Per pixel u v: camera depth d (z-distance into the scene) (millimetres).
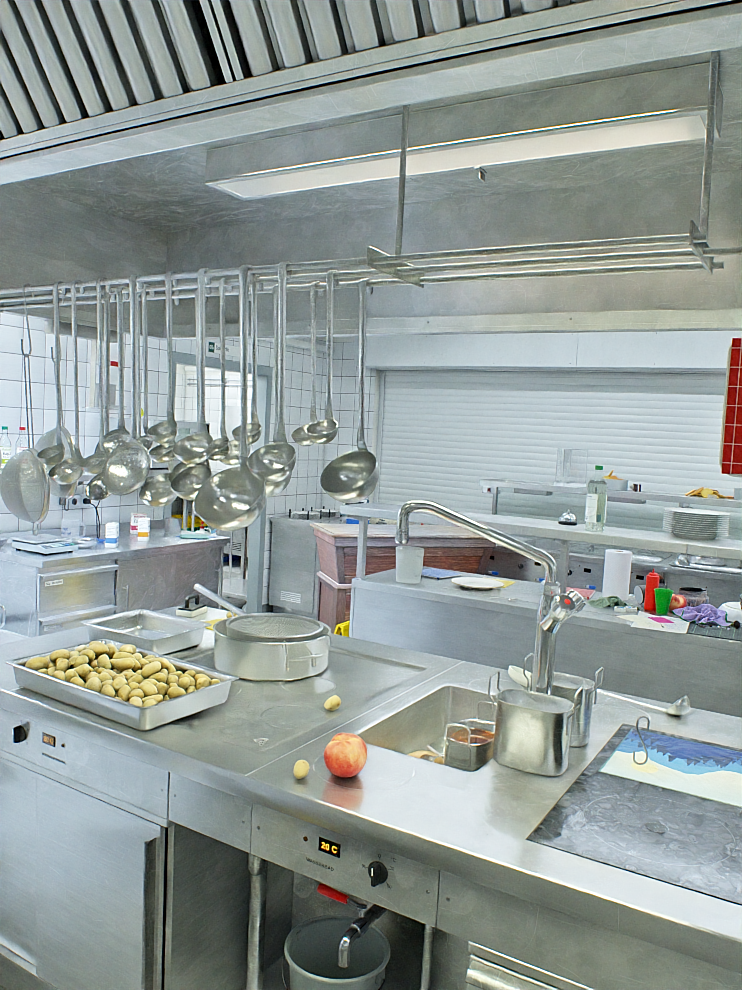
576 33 779
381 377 7006
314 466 7144
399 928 2014
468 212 2522
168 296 1593
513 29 787
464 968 1922
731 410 1152
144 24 984
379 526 5306
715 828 1447
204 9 932
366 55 871
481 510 6581
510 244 2454
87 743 1863
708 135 1151
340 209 2729
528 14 772
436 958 1962
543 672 1774
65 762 1909
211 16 933
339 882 1502
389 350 6591
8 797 2073
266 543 6640
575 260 1261
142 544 4745
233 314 3036
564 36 784
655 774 1679
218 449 1689
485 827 1417
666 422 5795
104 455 1745
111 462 1704
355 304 2752
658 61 1540
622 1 728
